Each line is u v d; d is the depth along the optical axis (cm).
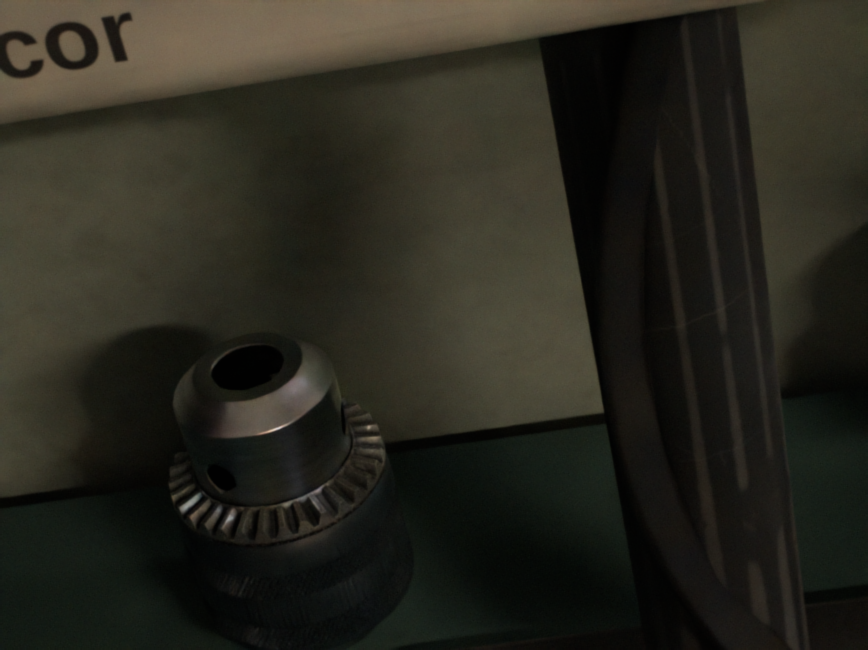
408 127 45.1
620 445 32.2
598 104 29.7
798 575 35.9
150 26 25.1
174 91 25.8
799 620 36.3
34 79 25.5
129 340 48.4
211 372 40.7
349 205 46.2
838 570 42.6
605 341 31.0
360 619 41.9
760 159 45.5
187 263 47.2
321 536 40.5
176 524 47.5
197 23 25.1
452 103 44.7
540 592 43.7
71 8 25.0
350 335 48.3
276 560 40.6
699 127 29.8
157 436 50.0
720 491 33.6
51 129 45.2
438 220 46.4
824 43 43.9
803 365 48.7
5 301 47.8
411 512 46.4
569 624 42.8
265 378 41.7
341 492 40.8
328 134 45.2
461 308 47.8
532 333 48.2
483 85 44.5
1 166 45.7
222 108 44.8
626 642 41.2
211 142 45.3
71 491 51.0
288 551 40.5
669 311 31.5
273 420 39.6
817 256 46.9
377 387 49.2
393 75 44.3
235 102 44.8
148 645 44.6
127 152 45.5
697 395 32.4
